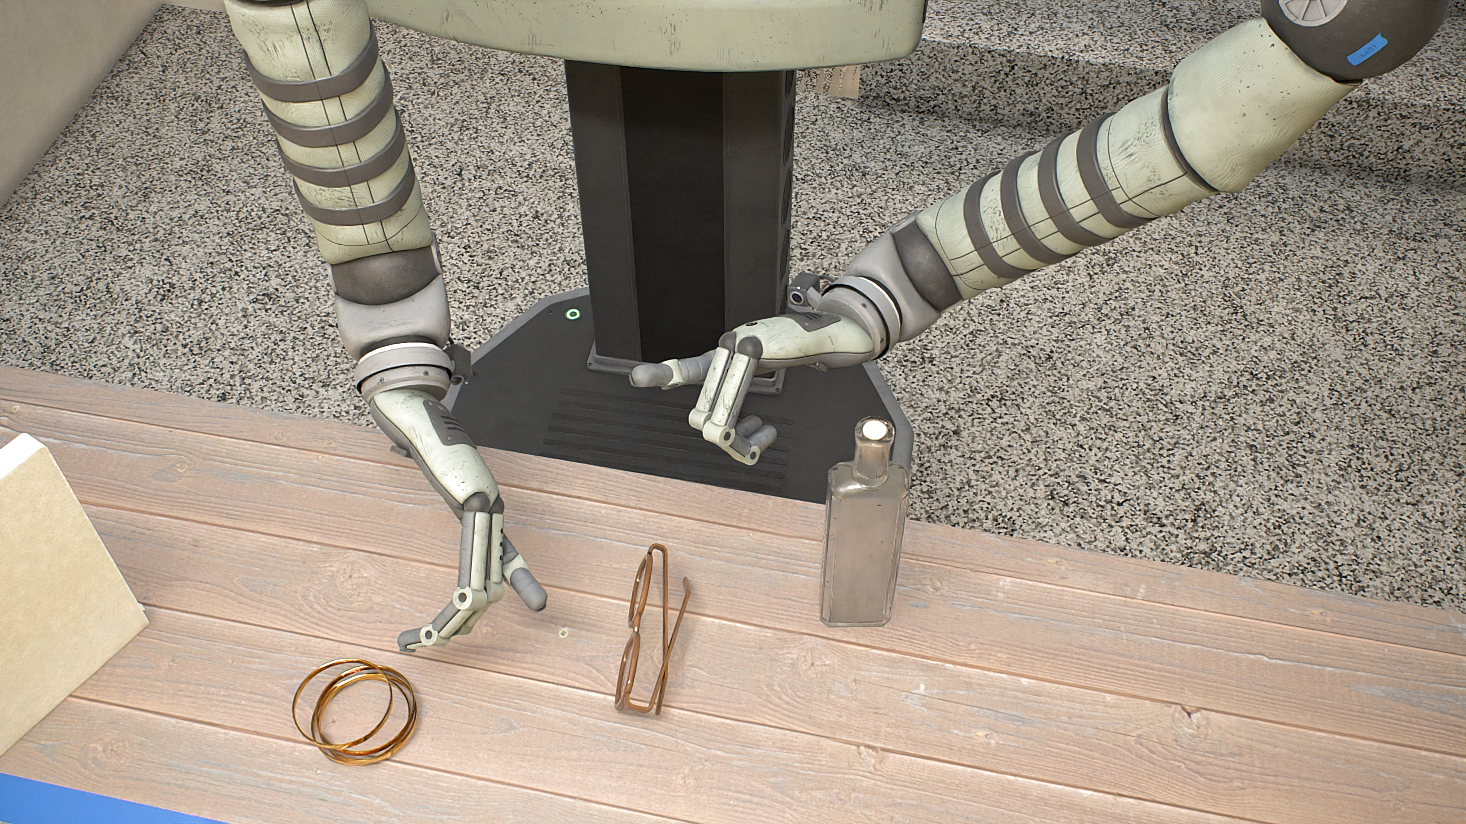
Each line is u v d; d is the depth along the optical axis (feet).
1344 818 3.186
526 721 3.339
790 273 7.969
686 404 6.248
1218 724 3.331
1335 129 8.280
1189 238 8.138
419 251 3.344
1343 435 7.241
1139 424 7.288
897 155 8.591
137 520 3.700
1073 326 7.714
